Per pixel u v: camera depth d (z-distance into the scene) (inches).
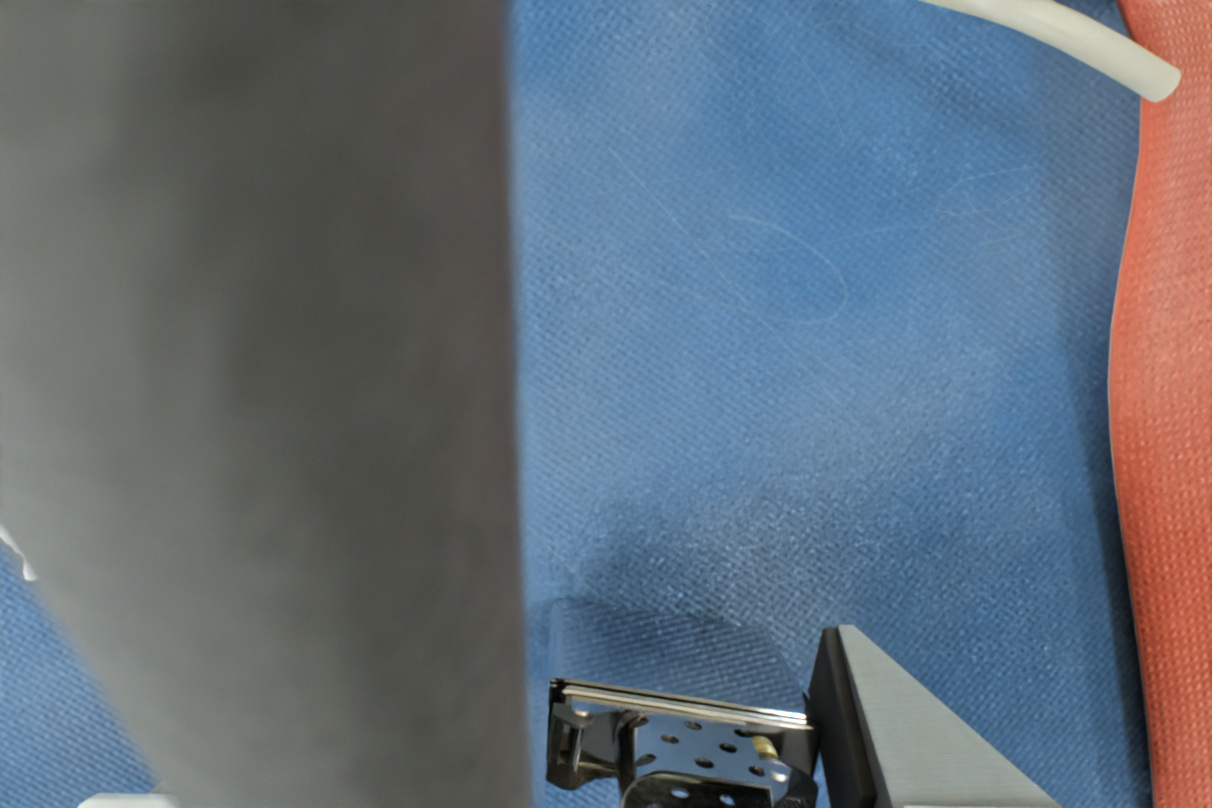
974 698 6.46
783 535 6.28
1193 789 6.45
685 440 6.18
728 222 5.99
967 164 5.96
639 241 6.00
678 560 6.30
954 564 6.33
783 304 6.07
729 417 6.17
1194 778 6.44
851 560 6.31
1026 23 5.08
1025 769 6.54
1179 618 6.26
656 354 6.10
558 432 6.16
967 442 6.21
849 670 4.94
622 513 6.24
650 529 6.26
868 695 4.75
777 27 5.83
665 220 5.98
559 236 5.99
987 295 6.08
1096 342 6.14
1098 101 5.92
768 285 6.05
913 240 6.03
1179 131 5.51
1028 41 5.87
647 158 5.93
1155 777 6.40
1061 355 6.14
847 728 4.71
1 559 6.22
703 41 5.83
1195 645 6.29
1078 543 6.32
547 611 6.33
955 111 5.92
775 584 6.33
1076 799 6.58
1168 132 5.45
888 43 5.85
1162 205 5.59
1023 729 6.50
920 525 6.29
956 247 6.04
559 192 5.95
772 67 5.86
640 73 5.86
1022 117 5.93
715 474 6.22
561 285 6.03
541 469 6.19
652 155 5.93
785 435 6.19
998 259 6.05
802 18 5.83
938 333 6.11
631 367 6.11
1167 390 6.00
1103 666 6.45
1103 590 6.37
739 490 6.24
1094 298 6.10
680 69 5.86
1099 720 6.50
